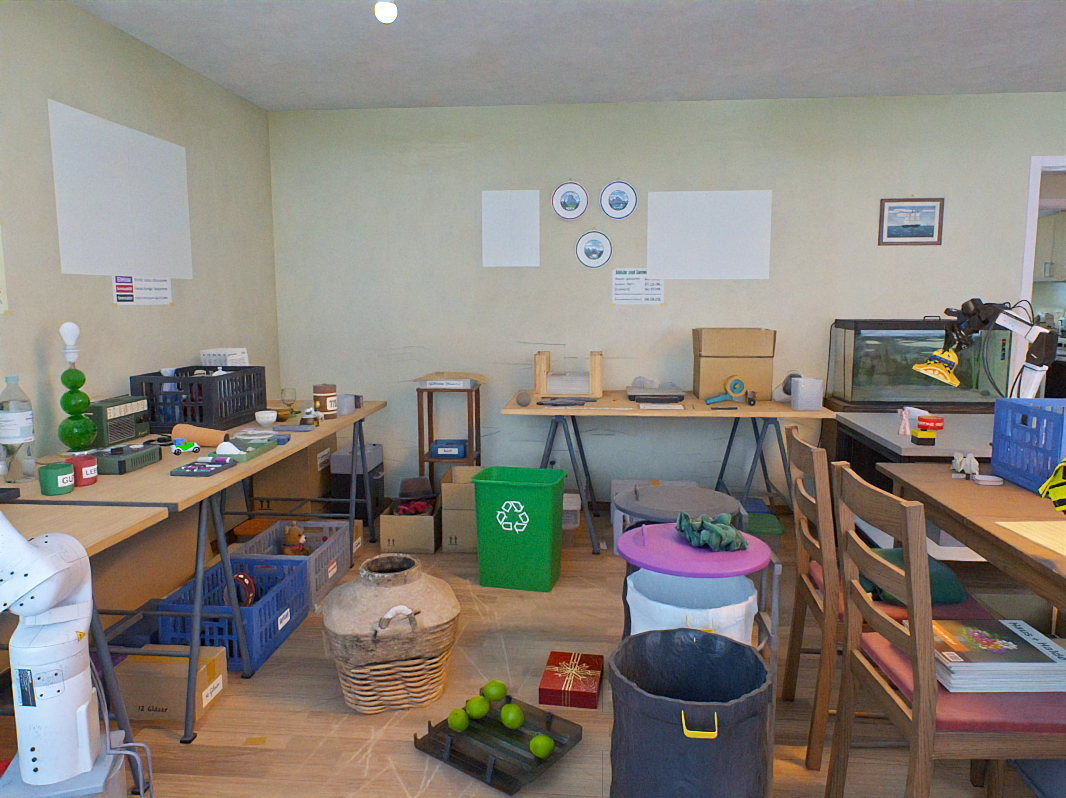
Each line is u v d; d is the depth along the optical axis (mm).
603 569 3607
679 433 4499
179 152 3535
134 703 2325
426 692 2379
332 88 3986
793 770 2074
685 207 4331
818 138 4225
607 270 4417
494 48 3352
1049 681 1583
